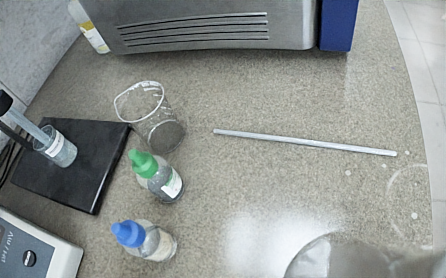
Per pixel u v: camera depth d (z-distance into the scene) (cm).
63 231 26.2
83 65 43.5
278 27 28.7
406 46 145.7
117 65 40.4
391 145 23.7
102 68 41.1
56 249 21.9
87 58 44.5
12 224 23.0
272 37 30.2
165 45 35.4
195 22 30.7
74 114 36.5
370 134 24.8
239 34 31.0
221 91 32.0
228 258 21.7
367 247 19.5
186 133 29.7
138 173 20.6
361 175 22.9
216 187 25.5
